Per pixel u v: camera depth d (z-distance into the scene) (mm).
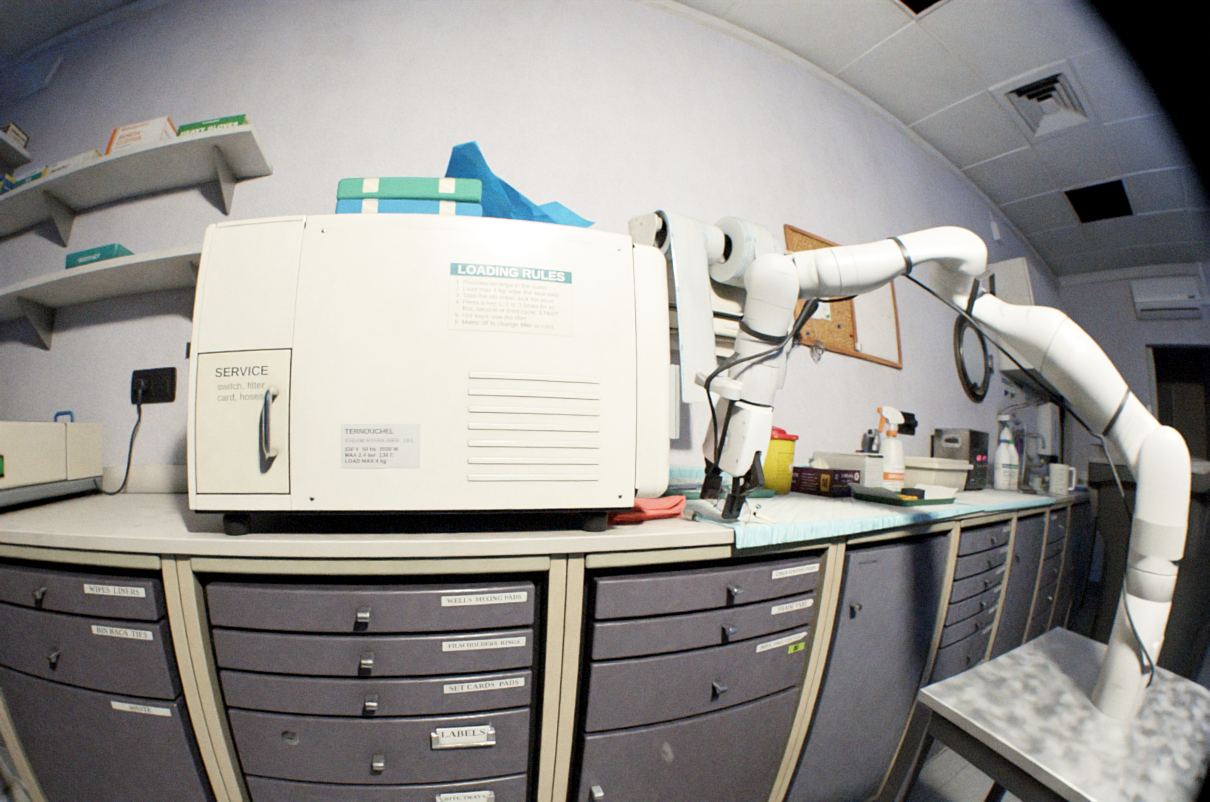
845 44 974
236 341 495
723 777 677
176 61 815
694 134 1120
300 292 504
